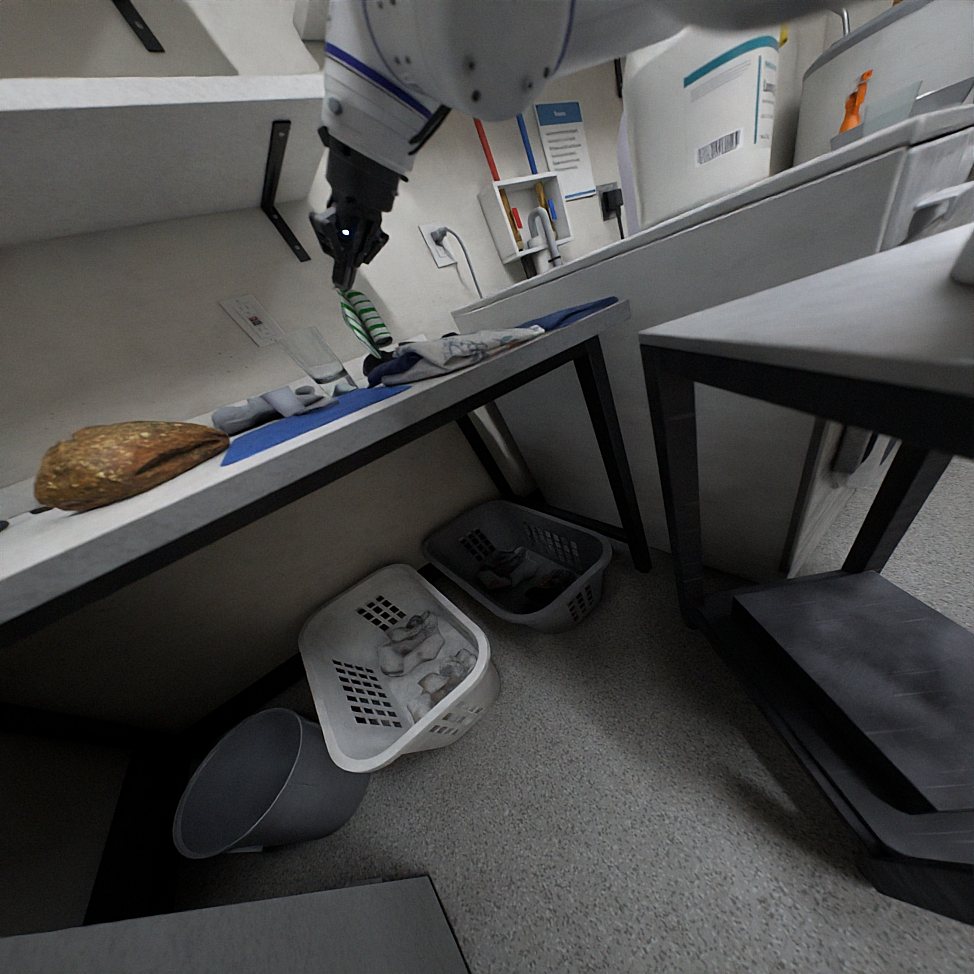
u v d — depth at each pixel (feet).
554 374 2.476
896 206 1.003
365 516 3.302
